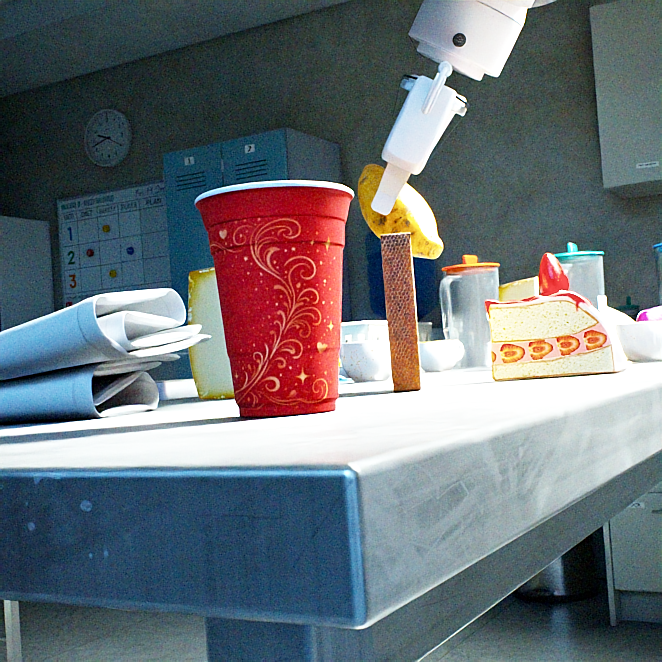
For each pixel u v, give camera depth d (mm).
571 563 3295
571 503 380
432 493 263
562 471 371
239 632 291
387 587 236
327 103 4129
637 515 2949
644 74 3176
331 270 467
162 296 635
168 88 4545
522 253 3717
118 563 261
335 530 228
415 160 778
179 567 251
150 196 4584
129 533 259
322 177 3943
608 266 3559
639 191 3374
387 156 784
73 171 4843
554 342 751
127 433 412
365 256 4048
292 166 3741
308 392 459
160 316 643
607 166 3238
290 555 234
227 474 244
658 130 3157
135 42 4395
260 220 451
